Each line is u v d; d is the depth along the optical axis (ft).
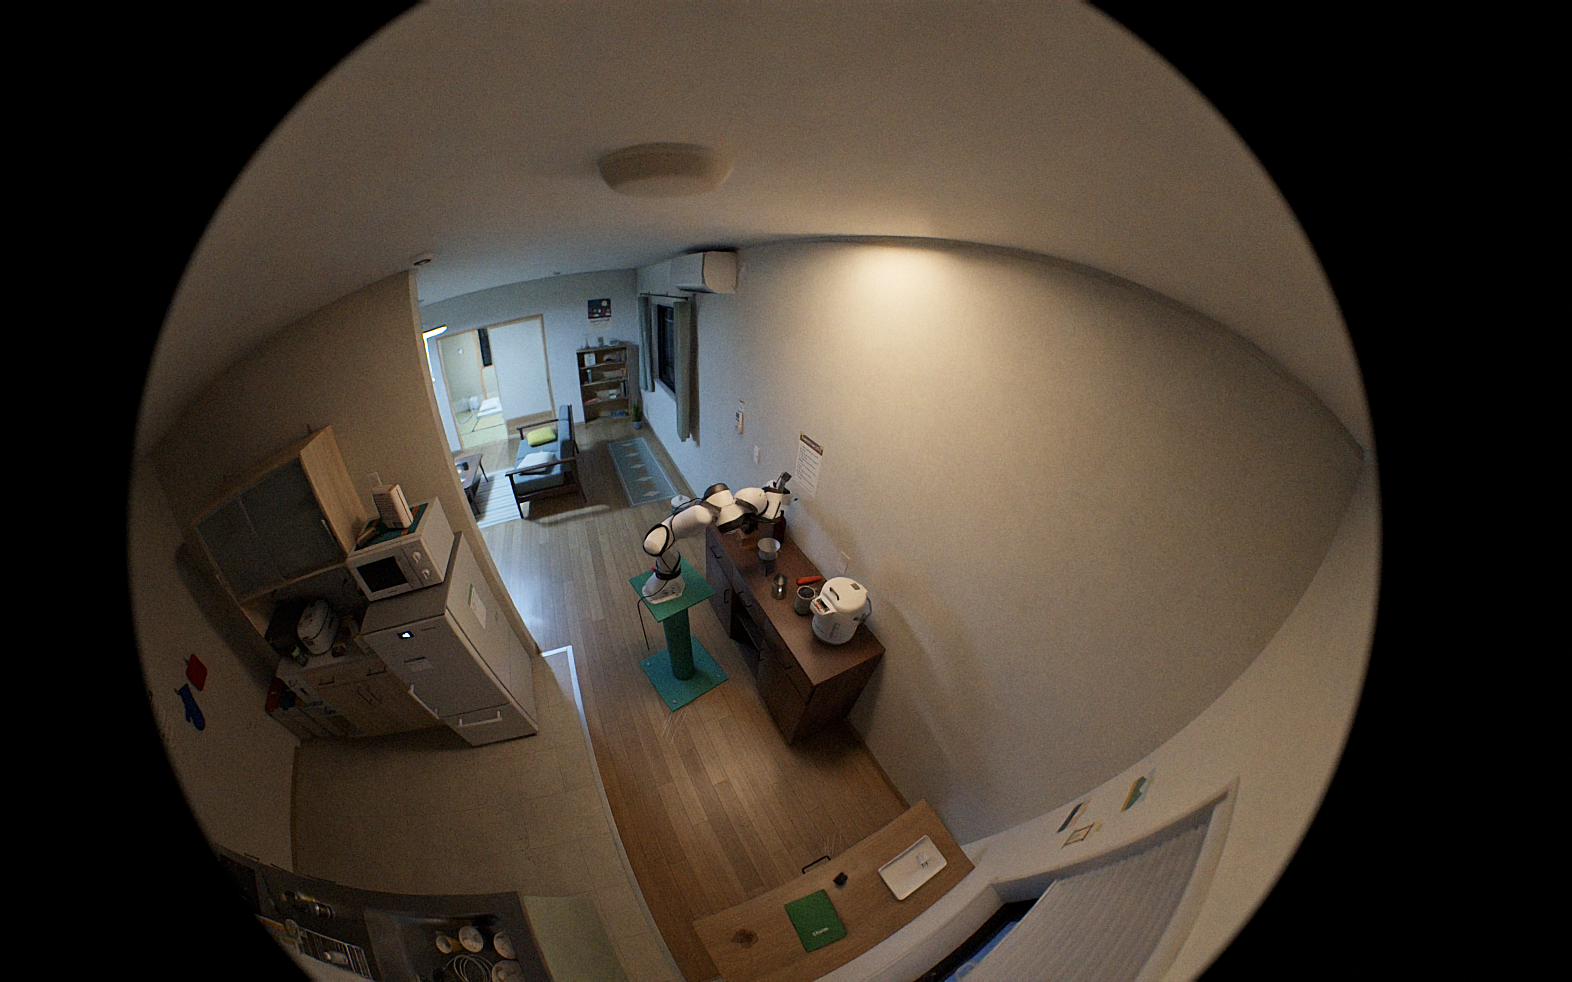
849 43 0.366
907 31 0.253
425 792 4.439
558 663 7.659
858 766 6.326
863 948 2.283
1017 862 2.237
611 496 13.277
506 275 8.082
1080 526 2.502
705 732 6.808
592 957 2.490
